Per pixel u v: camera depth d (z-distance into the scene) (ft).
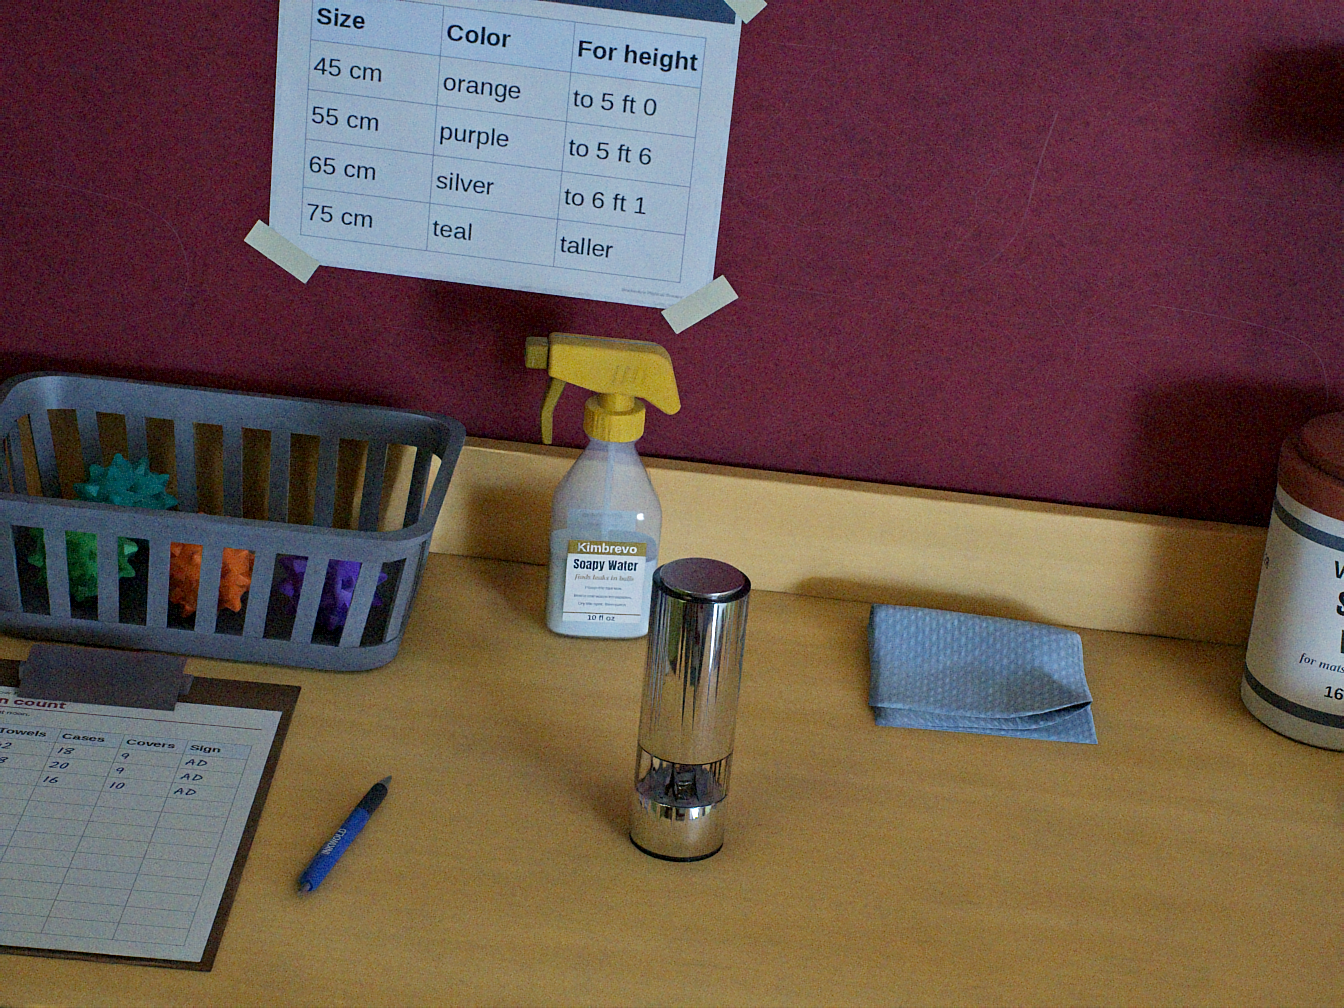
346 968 5.522
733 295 6.832
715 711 5.819
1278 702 6.582
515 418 6.998
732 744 5.902
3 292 6.986
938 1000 5.590
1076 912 5.899
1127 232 6.705
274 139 6.785
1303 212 6.655
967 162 6.675
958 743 6.455
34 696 6.279
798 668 6.695
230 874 5.749
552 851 5.934
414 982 5.500
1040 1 6.525
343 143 6.774
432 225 6.830
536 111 6.707
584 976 5.561
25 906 5.592
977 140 6.654
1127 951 5.791
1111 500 6.952
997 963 5.716
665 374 6.536
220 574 6.394
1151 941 5.830
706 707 5.807
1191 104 6.584
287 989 5.449
